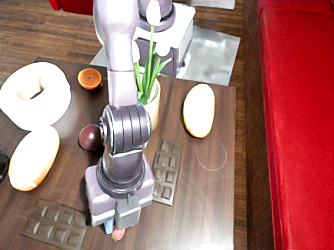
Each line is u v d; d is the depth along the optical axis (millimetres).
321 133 915
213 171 476
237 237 1368
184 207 437
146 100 463
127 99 244
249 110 1714
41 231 409
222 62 813
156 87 491
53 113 532
